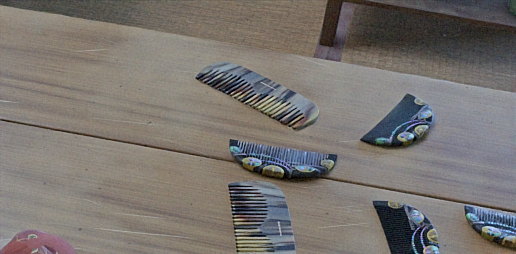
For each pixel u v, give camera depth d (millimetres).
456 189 994
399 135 1040
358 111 1075
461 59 2375
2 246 886
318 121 1056
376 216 956
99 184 956
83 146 995
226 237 919
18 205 926
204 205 948
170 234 915
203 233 920
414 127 1052
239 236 918
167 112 1046
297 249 915
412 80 1126
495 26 2243
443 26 2476
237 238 914
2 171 958
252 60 1127
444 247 933
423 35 2437
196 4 2451
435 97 1106
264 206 948
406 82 1122
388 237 934
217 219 935
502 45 2436
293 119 1052
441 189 993
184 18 2401
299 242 922
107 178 964
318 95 1090
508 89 2301
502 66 2369
